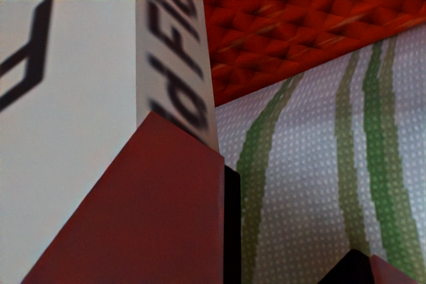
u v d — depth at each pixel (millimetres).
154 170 56
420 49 174
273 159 175
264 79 266
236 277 53
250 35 253
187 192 56
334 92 179
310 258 164
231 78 264
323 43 257
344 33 255
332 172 166
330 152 169
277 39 255
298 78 200
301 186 169
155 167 56
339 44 257
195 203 56
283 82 203
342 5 247
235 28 251
